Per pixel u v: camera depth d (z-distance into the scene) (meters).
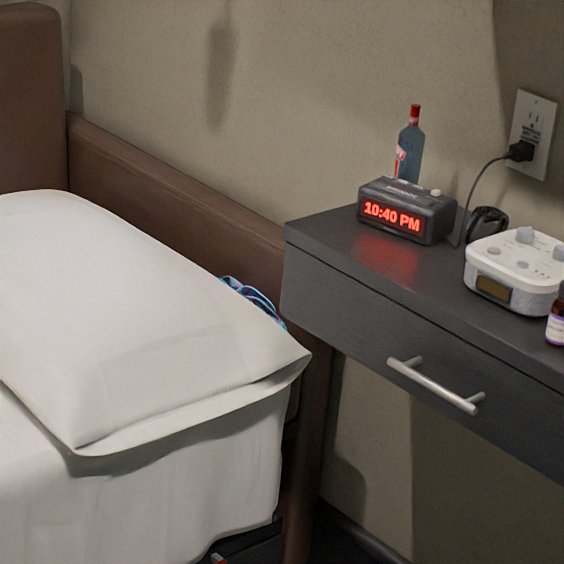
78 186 2.769
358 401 2.389
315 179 2.342
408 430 2.310
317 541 2.537
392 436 2.343
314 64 2.280
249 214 2.454
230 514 2.340
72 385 2.038
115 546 2.166
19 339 2.102
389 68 2.155
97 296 2.180
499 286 1.787
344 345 1.954
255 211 2.482
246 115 2.440
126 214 2.663
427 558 2.347
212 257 2.488
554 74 1.921
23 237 2.319
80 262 2.265
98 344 2.099
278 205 2.430
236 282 2.396
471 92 2.041
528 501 2.142
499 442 1.771
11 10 2.600
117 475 2.104
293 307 2.020
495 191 2.050
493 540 2.218
